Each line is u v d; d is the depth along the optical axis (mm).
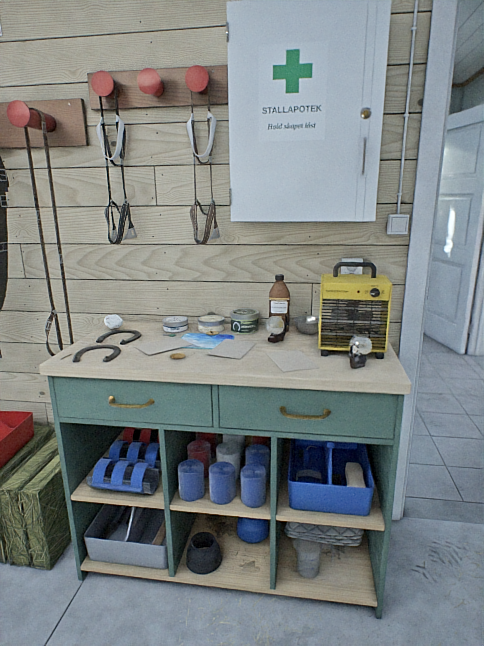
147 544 1525
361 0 1194
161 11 1469
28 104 1602
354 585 1482
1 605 1502
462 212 3685
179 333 1628
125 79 1527
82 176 1671
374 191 1327
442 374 3395
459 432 2562
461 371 3448
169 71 1498
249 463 1528
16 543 1630
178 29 1481
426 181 1479
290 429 1286
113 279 1774
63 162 1666
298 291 1670
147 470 1536
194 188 1561
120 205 1681
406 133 1461
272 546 1419
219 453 1536
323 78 1261
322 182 1342
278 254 1642
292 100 1290
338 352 1409
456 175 3756
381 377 1211
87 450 1598
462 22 2678
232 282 1702
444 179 3937
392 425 1233
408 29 1377
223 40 1465
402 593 1529
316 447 1737
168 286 1745
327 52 1241
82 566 1573
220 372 1259
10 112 1446
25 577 1613
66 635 1396
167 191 1638
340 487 1351
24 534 1607
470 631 1393
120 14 1490
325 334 1371
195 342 1513
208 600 1511
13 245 1797
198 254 1689
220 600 1511
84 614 1466
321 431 1272
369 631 1397
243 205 1398
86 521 1608
